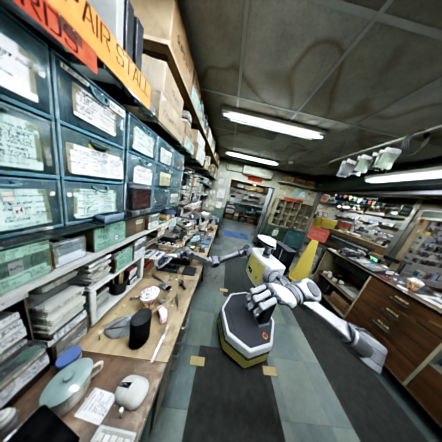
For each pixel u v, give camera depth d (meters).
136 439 0.320
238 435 0.677
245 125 1.451
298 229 3.217
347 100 0.884
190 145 1.052
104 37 0.306
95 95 0.341
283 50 0.673
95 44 0.293
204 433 0.663
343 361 1.125
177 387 0.795
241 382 0.872
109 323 0.540
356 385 0.980
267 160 2.415
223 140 1.996
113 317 0.574
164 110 0.617
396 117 0.939
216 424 0.695
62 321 0.408
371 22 0.517
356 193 2.255
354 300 1.441
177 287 0.811
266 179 3.133
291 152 1.922
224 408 0.752
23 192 0.267
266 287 0.347
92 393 0.371
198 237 1.571
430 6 0.455
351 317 1.430
